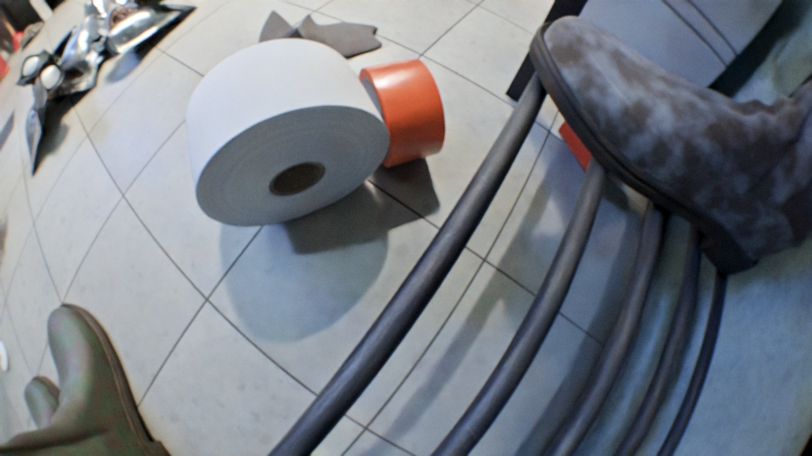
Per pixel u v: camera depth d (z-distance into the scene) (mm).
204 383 234
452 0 423
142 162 311
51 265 257
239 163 171
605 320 261
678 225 270
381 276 276
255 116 148
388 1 413
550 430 223
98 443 127
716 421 78
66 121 342
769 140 52
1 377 162
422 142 248
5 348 186
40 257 259
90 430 131
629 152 134
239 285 268
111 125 332
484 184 146
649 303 264
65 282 252
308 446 105
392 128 231
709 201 110
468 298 270
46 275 251
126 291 258
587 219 141
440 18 401
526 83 314
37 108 266
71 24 501
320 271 276
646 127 118
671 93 109
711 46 165
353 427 229
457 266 280
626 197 310
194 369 238
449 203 300
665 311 228
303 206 272
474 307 267
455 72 360
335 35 368
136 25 333
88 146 321
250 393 235
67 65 304
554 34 143
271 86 155
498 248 286
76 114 346
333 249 283
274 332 256
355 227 290
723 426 67
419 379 245
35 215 280
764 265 98
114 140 323
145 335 244
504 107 344
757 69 118
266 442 219
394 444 224
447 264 134
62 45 315
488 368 248
